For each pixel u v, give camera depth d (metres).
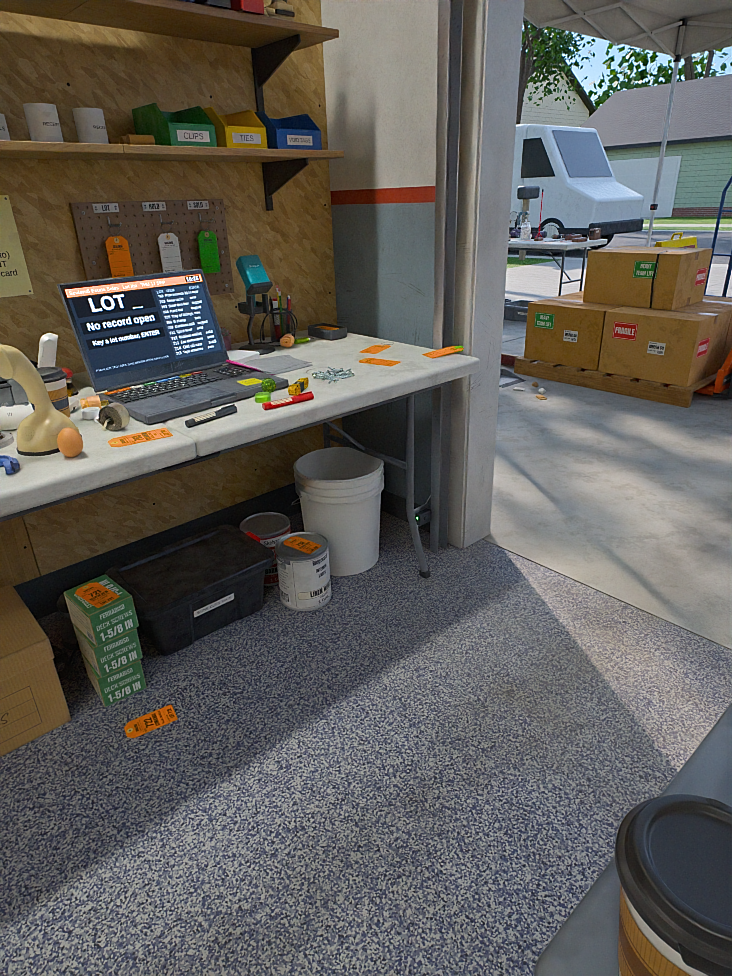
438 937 1.077
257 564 1.821
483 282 1.877
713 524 2.356
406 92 1.829
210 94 1.823
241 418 1.353
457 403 2.041
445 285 1.881
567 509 2.503
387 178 1.984
